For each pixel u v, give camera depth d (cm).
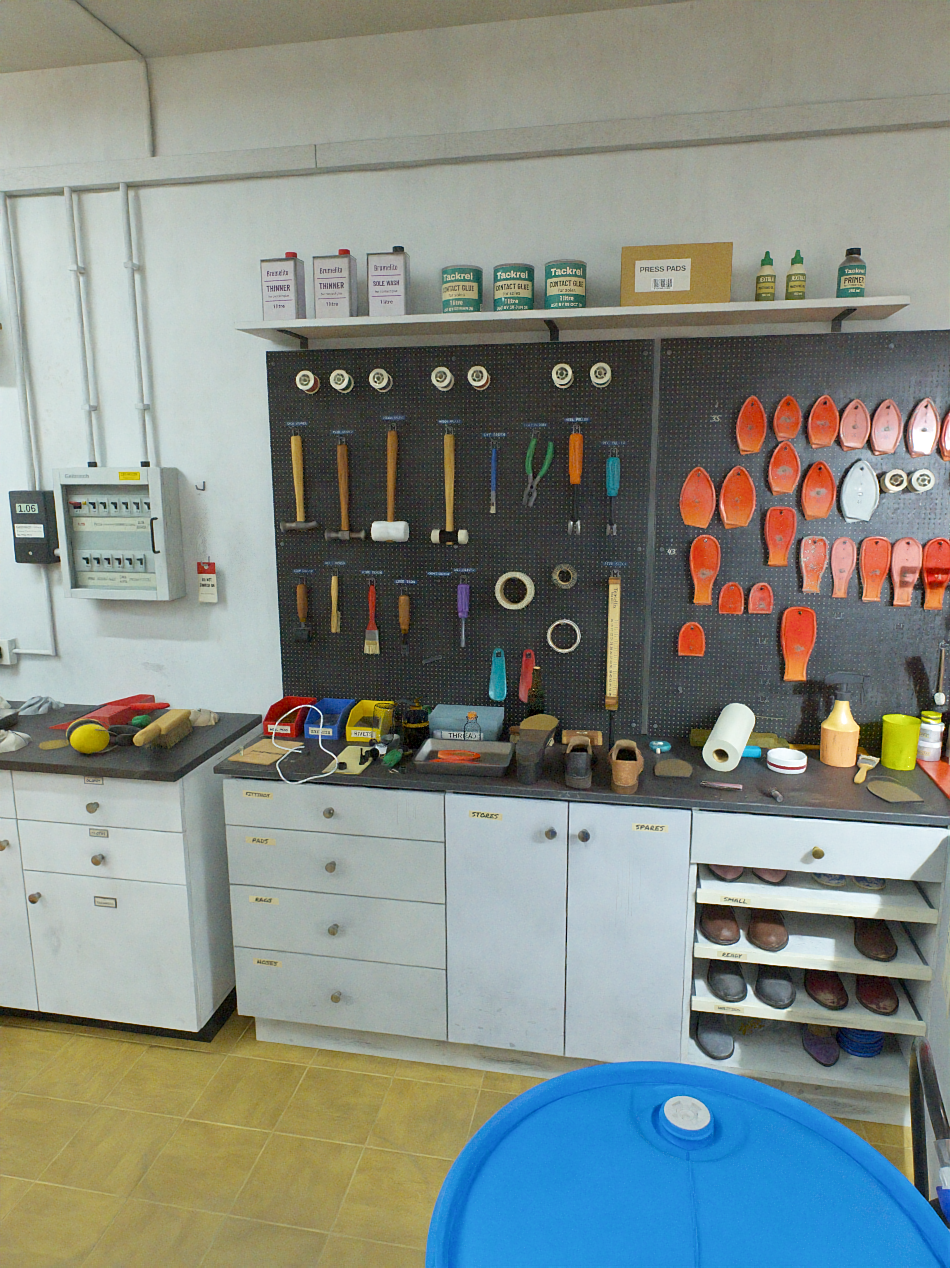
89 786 225.8
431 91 225.0
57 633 278.3
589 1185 85.1
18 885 236.5
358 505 247.3
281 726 244.9
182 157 236.5
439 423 238.2
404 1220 185.1
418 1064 233.1
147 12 213.5
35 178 245.8
